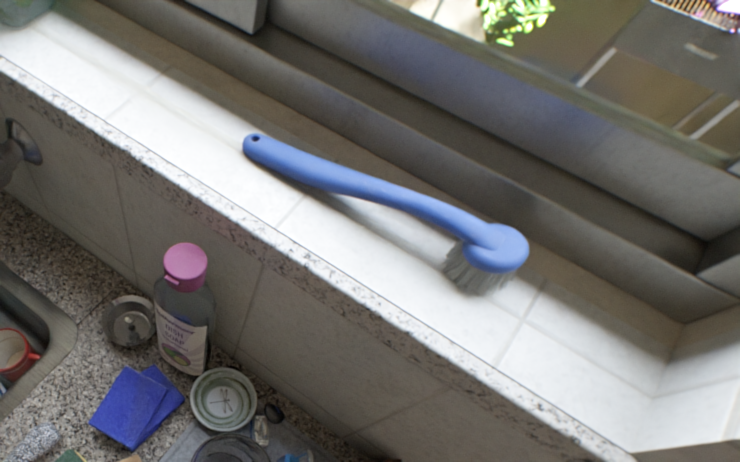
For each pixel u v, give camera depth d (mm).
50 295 637
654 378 286
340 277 314
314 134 366
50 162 511
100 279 648
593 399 281
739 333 257
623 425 275
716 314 282
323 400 513
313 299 368
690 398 256
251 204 338
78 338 612
